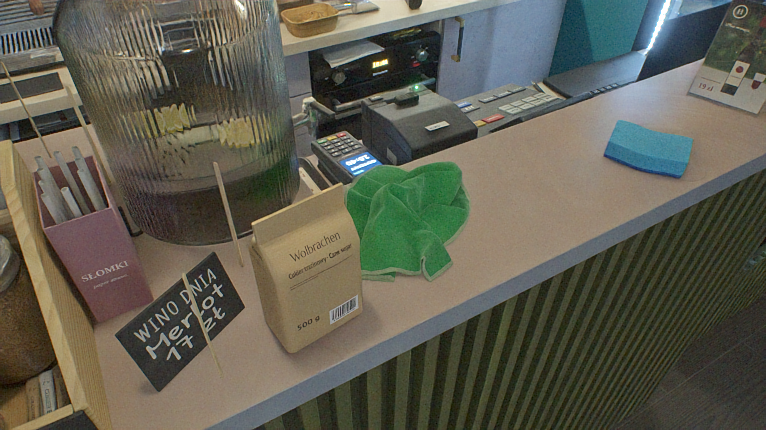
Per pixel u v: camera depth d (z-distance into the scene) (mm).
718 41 794
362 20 1750
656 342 1285
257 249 418
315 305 461
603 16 2025
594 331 966
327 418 681
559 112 806
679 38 982
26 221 415
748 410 1696
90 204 531
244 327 511
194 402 453
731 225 1014
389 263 557
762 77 774
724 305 1783
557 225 619
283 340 480
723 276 1215
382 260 560
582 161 713
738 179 735
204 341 491
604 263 811
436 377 777
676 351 1458
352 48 1816
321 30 1658
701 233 943
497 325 737
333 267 446
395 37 1886
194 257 579
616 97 840
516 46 2156
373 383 640
